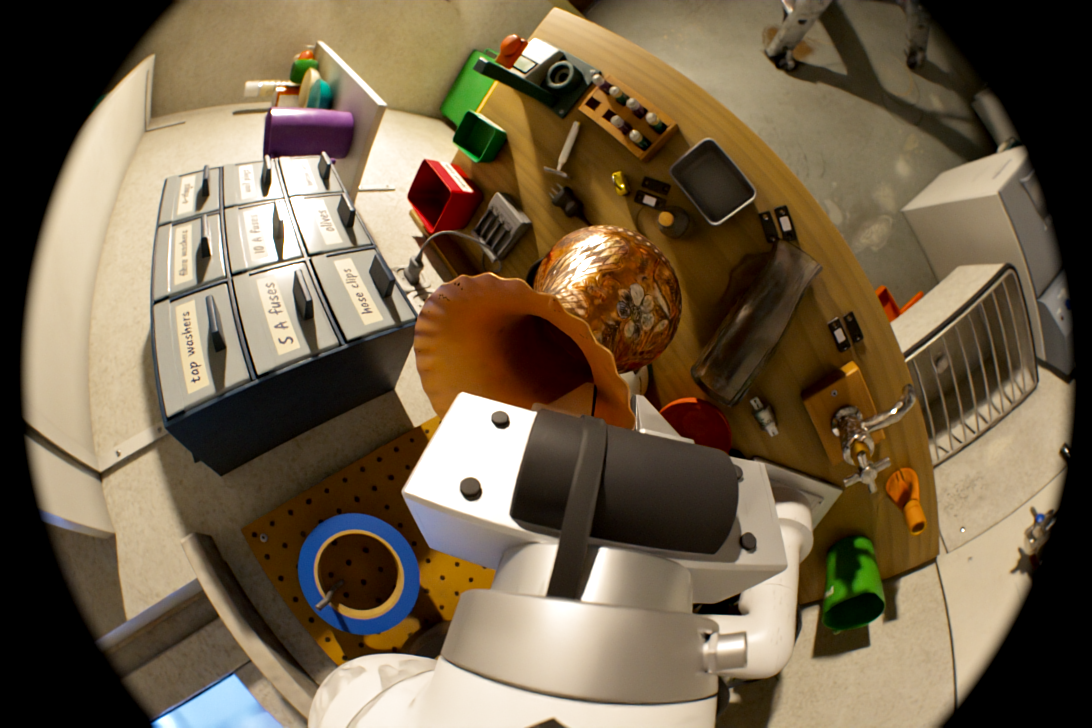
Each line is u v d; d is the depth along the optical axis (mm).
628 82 308
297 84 451
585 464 74
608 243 217
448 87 901
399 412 384
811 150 668
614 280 204
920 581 206
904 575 250
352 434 330
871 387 269
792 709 217
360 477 294
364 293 267
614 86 281
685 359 427
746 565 69
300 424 269
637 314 209
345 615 174
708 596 89
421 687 53
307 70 392
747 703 294
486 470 86
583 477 72
